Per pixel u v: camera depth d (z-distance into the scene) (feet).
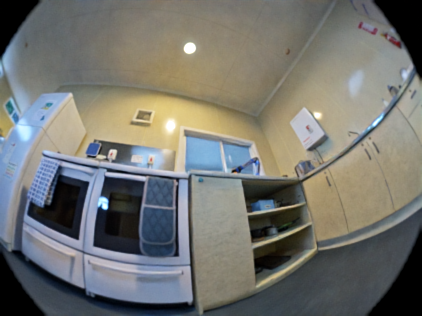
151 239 1.624
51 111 1.845
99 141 4.250
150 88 7.354
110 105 5.499
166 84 7.399
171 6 3.431
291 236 3.713
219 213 2.390
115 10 2.726
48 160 1.395
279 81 7.388
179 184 2.531
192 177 2.615
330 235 2.364
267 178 3.343
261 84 7.705
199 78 7.296
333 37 2.794
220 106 8.847
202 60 6.299
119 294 0.951
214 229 2.171
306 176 3.830
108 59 5.050
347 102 3.220
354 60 2.224
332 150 4.112
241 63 6.491
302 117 5.317
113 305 0.811
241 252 2.033
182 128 6.216
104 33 3.613
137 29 4.121
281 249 3.912
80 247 1.143
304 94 5.662
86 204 1.613
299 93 6.007
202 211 2.305
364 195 1.670
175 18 4.048
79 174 1.811
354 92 2.761
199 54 5.970
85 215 1.503
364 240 1.192
